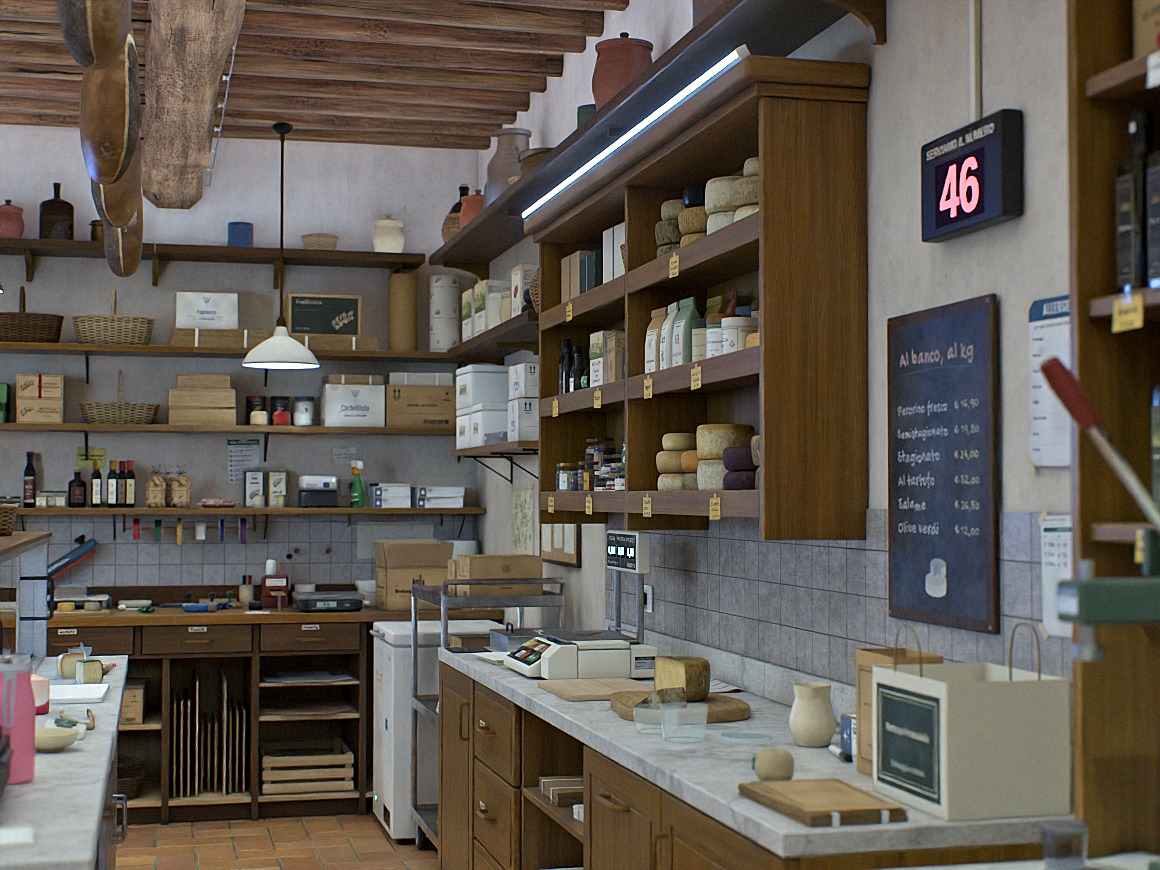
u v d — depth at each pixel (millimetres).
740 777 3047
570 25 5887
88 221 7766
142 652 7109
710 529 4709
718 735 3580
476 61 6423
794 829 2572
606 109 4843
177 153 6626
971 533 3175
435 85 6715
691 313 4331
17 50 6248
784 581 4153
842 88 3689
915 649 3436
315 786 7330
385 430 7781
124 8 3174
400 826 6695
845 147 3697
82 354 7691
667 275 4320
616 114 4814
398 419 7829
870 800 2689
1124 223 2341
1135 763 2376
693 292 4737
